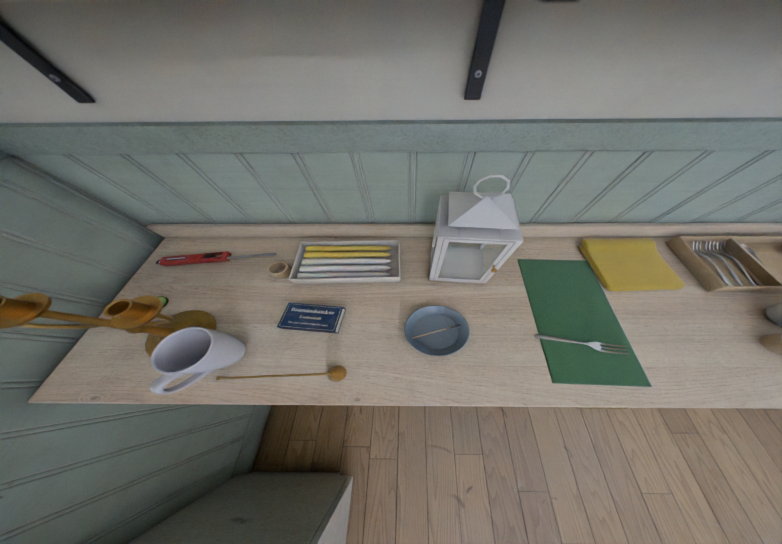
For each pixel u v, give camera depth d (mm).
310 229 559
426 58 262
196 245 582
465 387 389
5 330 376
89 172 416
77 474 457
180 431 661
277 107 312
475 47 246
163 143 355
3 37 241
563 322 454
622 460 950
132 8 227
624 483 910
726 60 262
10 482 380
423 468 941
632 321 454
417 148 361
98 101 306
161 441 613
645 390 384
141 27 239
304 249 562
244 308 479
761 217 529
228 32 242
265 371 407
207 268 540
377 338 439
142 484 567
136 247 554
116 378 403
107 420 503
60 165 402
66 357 424
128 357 423
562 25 236
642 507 871
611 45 251
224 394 387
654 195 464
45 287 416
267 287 508
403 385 392
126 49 256
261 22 235
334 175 420
